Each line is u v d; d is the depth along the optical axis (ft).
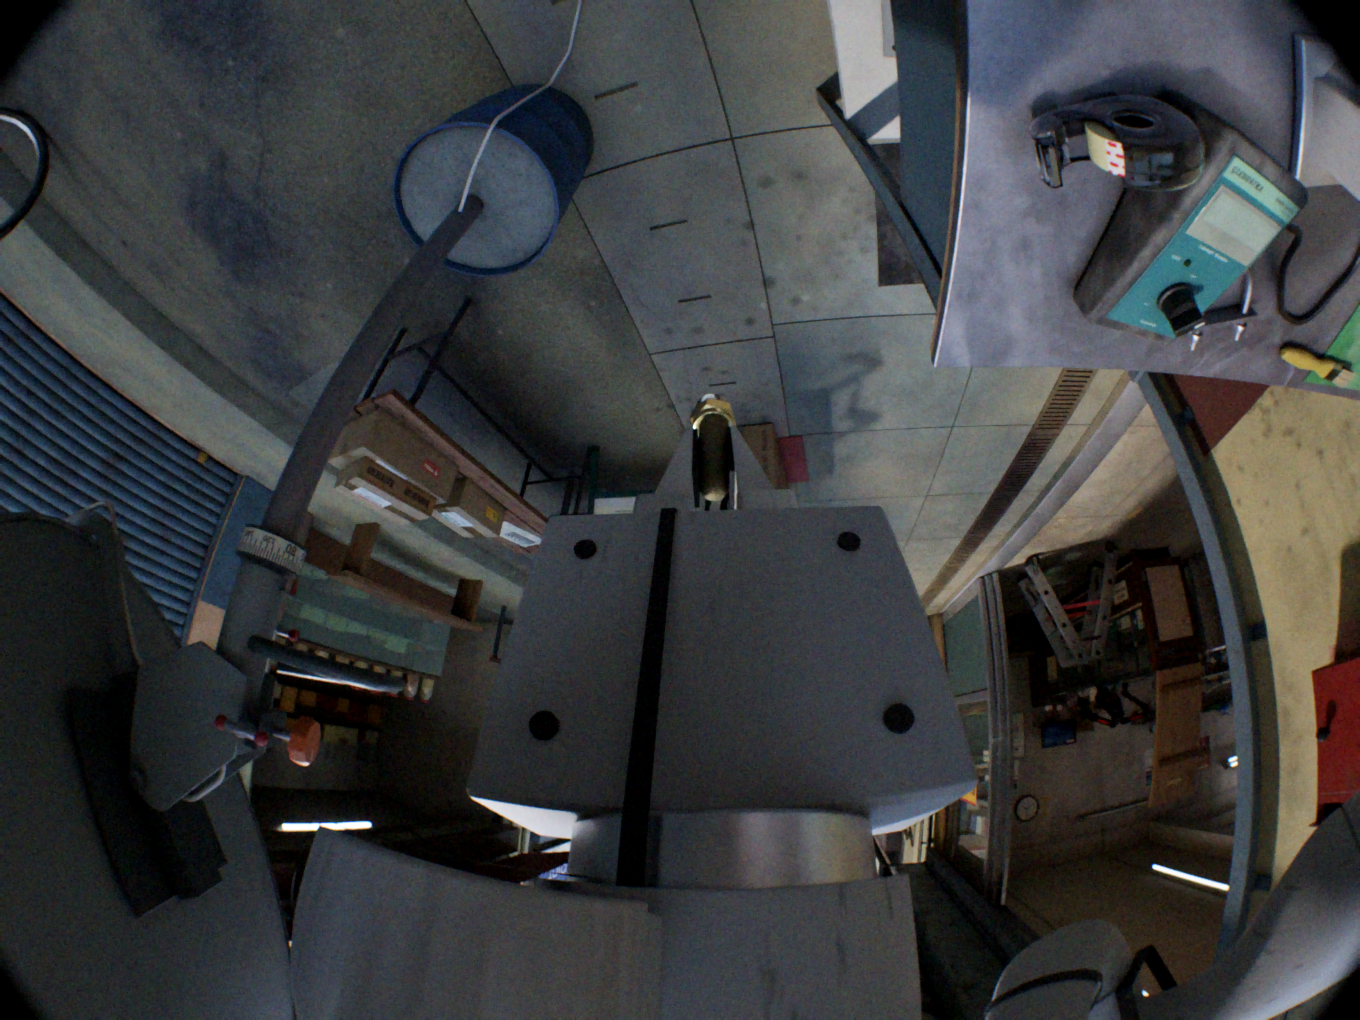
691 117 2.237
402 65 1.672
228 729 0.733
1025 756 11.641
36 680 0.321
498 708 0.277
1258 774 1.173
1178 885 4.597
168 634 1.151
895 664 0.279
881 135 1.568
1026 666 13.003
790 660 0.292
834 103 1.967
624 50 1.800
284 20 1.003
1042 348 0.888
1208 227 0.312
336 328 4.018
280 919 1.013
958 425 4.852
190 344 3.728
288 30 1.091
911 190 0.997
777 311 3.785
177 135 1.360
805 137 2.275
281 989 0.685
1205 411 2.183
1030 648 12.946
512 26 1.577
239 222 2.468
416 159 1.654
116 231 1.816
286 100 1.602
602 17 1.581
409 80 1.793
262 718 0.851
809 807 0.218
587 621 0.330
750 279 3.495
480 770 0.243
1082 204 0.521
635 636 0.317
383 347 1.470
